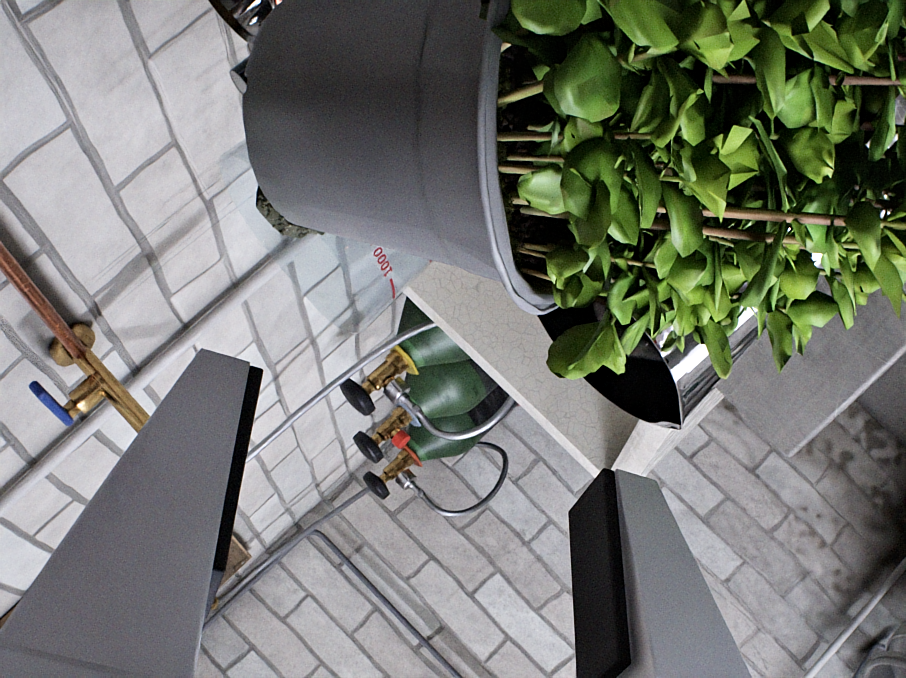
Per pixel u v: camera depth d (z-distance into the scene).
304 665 2.028
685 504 2.153
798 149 0.277
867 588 2.128
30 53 0.674
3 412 0.985
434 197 0.301
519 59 0.303
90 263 0.920
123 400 0.959
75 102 0.747
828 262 0.310
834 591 2.124
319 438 1.810
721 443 2.191
